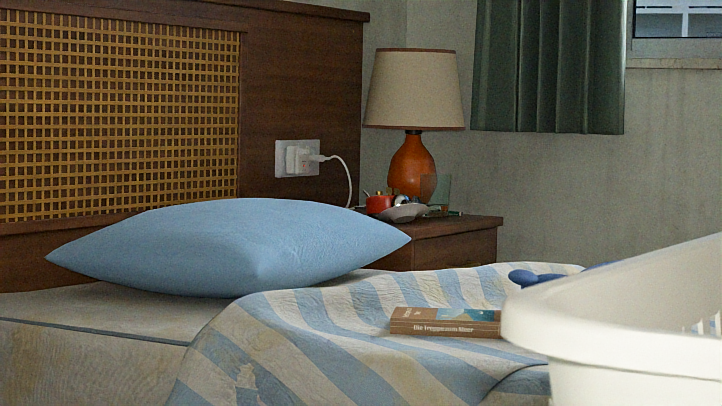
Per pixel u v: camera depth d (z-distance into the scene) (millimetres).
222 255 2172
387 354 1843
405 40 3639
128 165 2639
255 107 3005
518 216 3509
